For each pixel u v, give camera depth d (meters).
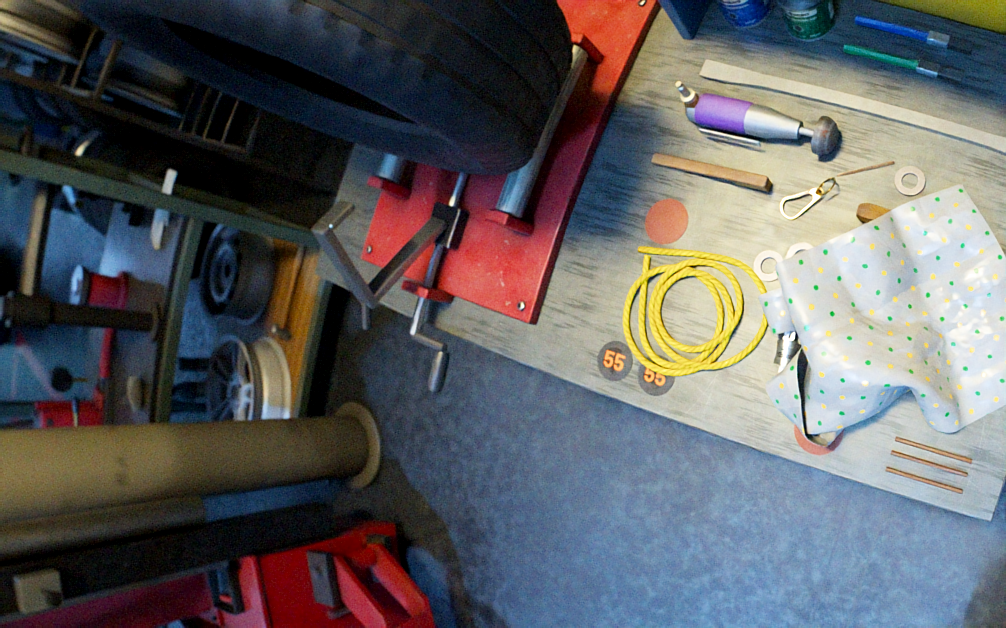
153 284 0.824
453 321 0.722
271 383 1.319
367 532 1.379
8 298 0.394
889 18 0.739
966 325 0.714
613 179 0.730
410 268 0.705
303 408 1.410
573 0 0.720
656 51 0.737
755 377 0.721
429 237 0.653
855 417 0.665
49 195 0.463
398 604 1.458
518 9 0.396
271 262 1.399
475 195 0.709
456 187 0.689
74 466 0.493
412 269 0.705
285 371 1.386
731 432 0.718
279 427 1.180
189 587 0.832
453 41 0.346
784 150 0.732
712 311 0.724
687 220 0.727
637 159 0.731
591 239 0.727
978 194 0.730
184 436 0.827
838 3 0.740
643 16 0.719
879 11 0.740
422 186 0.710
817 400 0.662
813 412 0.672
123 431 0.648
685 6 0.679
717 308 0.716
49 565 0.376
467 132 0.421
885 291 0.672
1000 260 0.694
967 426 0.720
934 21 0.739
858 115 0.734
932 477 0.717
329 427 1.383
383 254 0.706
